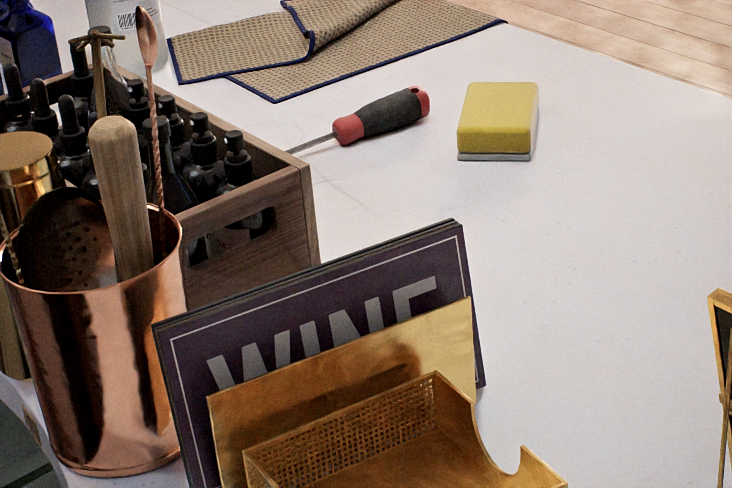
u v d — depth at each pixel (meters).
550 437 1.033
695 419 1.037
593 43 4.306
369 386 1.014
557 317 1.162
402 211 1.328
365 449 1.018
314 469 1.002
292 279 0.991
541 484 0.936
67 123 1.227
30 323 0.976
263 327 0.982
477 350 1.071
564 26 4.433
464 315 1.031
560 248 1.251
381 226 1.308
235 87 1.594
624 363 1.101
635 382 1.080
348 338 1.016
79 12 1.828
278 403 0.980
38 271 1.026
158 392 1.010
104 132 0.936
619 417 1.046
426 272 1.032
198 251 1.147
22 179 1.070
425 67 1.599
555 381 1.089
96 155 0.943
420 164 1.404
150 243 0.986
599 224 1.280
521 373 1.101
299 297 0.989
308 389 0.988
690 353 1.106
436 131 1.462
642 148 1.396
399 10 1.741
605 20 4.448
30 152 1.084
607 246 1.248
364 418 1.024
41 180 1.079
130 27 1.606
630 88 1.512
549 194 1.334
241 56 1.654
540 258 1.240
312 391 0.990
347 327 1.013
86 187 1.204
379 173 1.395
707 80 4.027
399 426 1.026
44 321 0.966
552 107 1.488
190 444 0.978
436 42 1.650
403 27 1.695
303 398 0.989
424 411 1.033
